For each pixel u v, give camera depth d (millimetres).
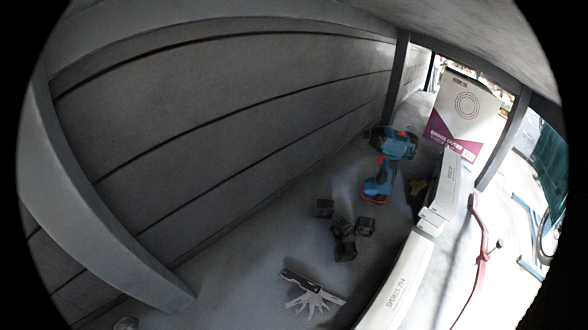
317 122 474
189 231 319
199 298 282
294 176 513
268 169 416
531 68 88
